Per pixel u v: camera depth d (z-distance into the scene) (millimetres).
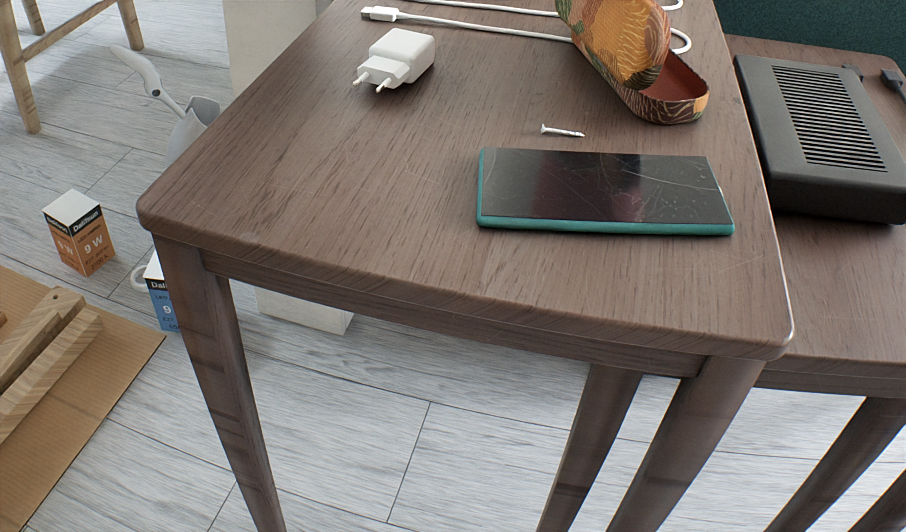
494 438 779
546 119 465
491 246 352
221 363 436
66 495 678
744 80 548
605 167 398
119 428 781
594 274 329
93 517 655
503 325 337
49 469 705
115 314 970
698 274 321
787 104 508
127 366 874
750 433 734
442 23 608
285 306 958
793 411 752
